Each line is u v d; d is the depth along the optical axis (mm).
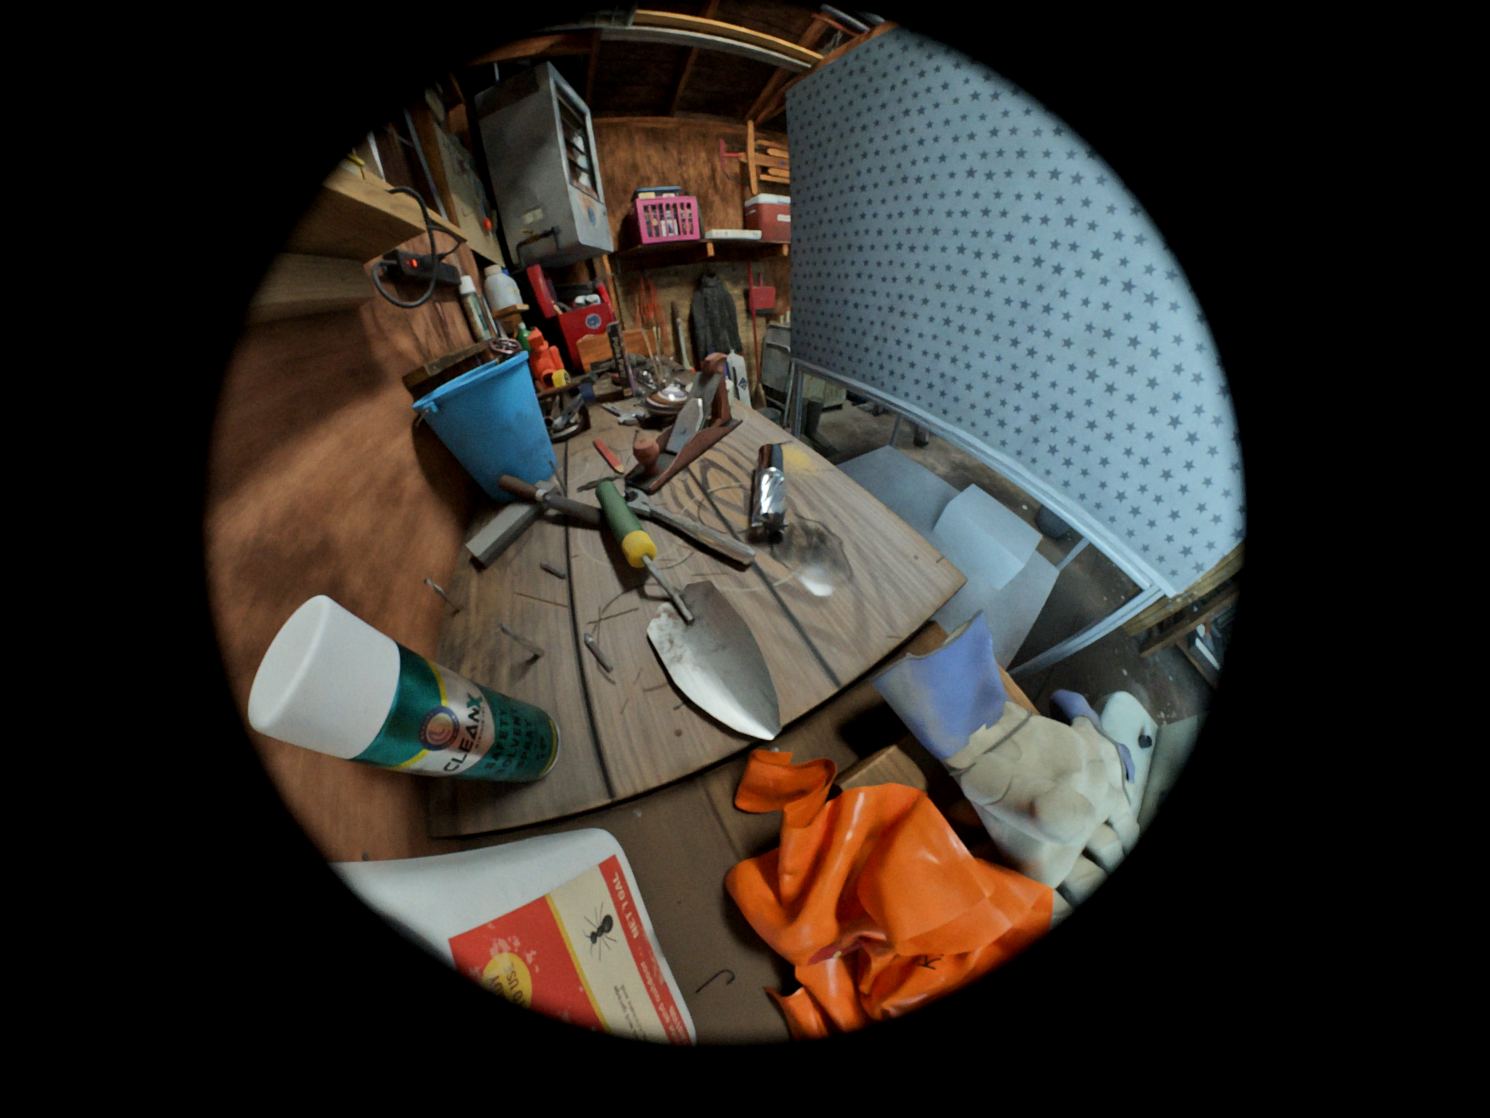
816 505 334
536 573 293
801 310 842
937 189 294
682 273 1636
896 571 257
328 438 133
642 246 1227
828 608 239
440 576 273
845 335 732
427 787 121
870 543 285
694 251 1527
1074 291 206
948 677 152
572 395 784
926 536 1148
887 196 390
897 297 529
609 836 137
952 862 60
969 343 433
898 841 82
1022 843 54
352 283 120
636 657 221
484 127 380
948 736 130
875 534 293
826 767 151
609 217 1205
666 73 564
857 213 474
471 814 116
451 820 108
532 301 1338
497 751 109
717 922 96
